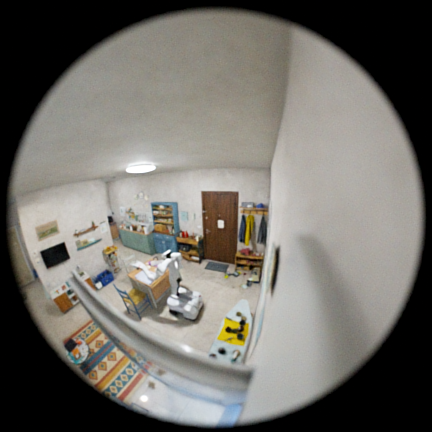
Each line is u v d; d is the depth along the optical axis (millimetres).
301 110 187
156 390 848
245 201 3601
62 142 368
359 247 63
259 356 190
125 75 179
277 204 878
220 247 4210
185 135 771
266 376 90
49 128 208
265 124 580
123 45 87
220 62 193
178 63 186
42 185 1193
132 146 836
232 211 3794
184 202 4251
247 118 529
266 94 319
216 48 147
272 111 432
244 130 698
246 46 136
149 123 515
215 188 3795
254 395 85
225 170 3572
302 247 142
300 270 113
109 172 2100
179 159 1774
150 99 323
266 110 431
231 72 230
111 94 231
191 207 4208
